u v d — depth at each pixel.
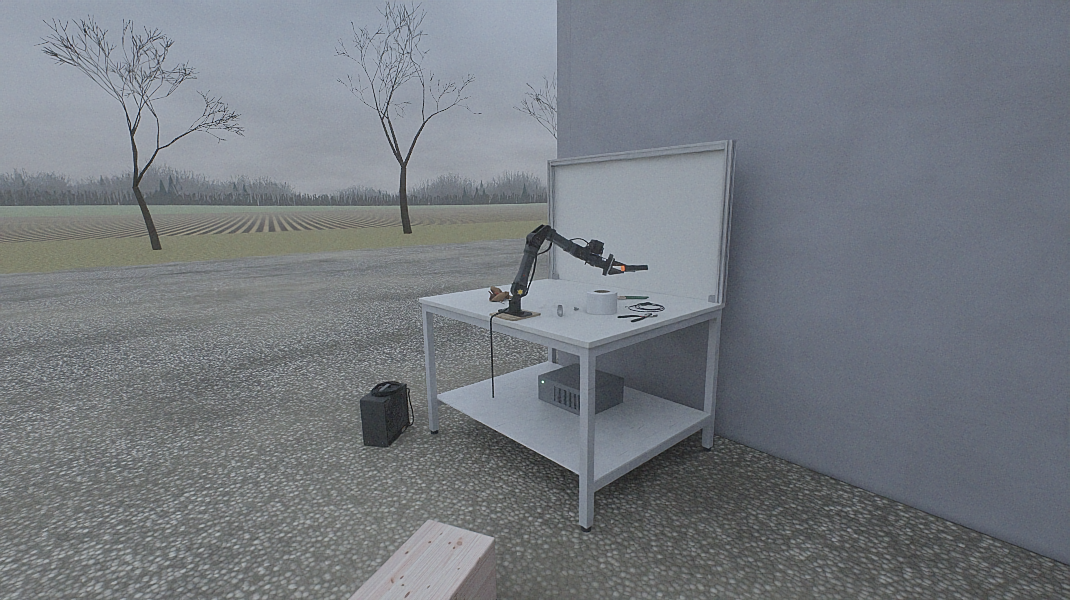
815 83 2.342
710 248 2.690
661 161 2.836
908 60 2.066
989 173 1.926
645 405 2.905
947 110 1.994
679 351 3.148
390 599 1.477
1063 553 1.921
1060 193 1.790
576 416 2.768
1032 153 1.830
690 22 2.775
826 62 2.295
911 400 2.230
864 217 2.268
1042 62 1.778
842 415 2.462
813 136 2.381
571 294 2.990
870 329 2.314
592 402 2.036
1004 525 2.044
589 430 2.050
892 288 2.224
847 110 2.259
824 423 2.533
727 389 2.927
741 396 2.865
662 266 2.935
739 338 2.822
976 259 1.992
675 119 2.934
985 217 1.953
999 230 1.928
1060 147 1.774
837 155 2.315
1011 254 1.912
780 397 2.689
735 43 2.601
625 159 3.020
